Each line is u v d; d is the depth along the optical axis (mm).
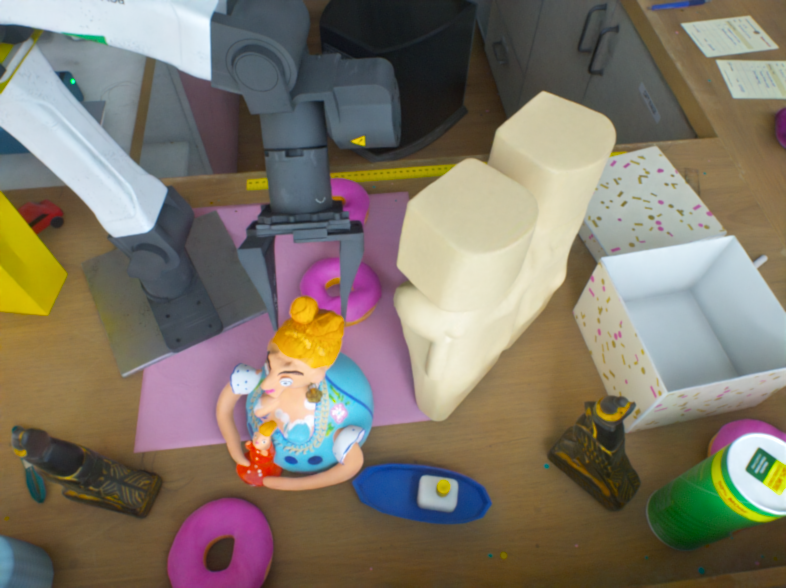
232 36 413
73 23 424
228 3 446
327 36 1888
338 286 779
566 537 615
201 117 1524
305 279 740
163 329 718
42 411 678
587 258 813
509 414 687
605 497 616
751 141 947
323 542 607
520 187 478
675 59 1060
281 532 612
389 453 659
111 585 582
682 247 682
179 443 661
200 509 593
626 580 593
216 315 730
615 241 790
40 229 803
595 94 1415
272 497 631
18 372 704
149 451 655
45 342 726
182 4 407
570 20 1520
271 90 442
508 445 667
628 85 1255
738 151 934
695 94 1008
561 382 710
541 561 601
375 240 822
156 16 412
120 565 592
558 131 513
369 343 734
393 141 491
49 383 697
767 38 1099
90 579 585
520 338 742
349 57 1882
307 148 508
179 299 742
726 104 995
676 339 743
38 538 604
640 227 804
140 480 597
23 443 490
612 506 616
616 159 874
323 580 588
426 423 679
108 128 963
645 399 618
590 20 1406
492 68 2283
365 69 469
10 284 688
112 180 572
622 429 556
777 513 460
